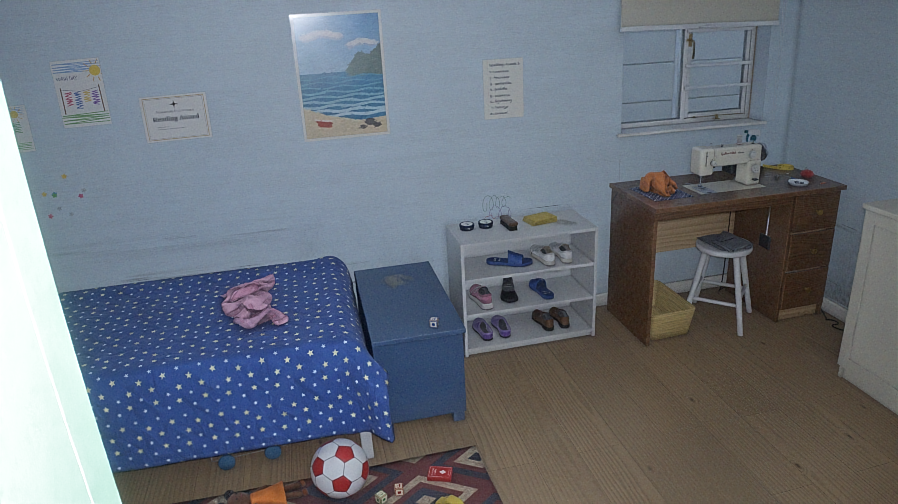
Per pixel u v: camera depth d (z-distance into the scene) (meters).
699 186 3.331
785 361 3.131
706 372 3.085
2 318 0.121
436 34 3.094
